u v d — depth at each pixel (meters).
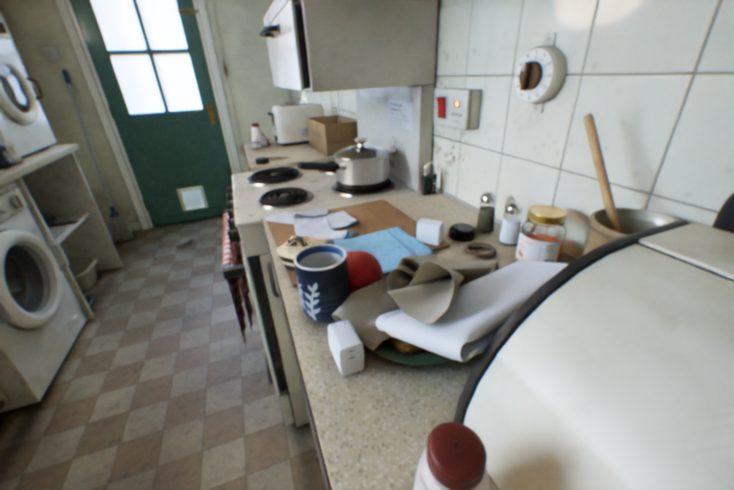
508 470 0.270
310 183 1.181
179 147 3.009
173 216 3.220
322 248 0.499
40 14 2.361
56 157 1.888
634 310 0.246
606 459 0.212
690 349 0.214
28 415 1.423
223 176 3.228
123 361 1.676
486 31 0.711
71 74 2.547
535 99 0.599
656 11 0.432
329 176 1.250
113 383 1.555
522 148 0.682
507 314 0.329
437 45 0.881
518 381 0.272
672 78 0.430
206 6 2.659
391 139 1.144
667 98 0.439
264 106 3.100
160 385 1.533
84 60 2.531
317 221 0.817
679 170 0.443
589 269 0.288
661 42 0.434
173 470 1.196
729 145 0.393
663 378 0.211
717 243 0.290
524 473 0.256
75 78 2.565
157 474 1.186
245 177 1.289
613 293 0.262
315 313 0.470
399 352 0.420
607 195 0.463
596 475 0.214
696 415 0.193
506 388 0.280
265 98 3.075
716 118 0.399
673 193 0.454
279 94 3.102
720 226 0.344
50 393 1.520
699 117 0.413
